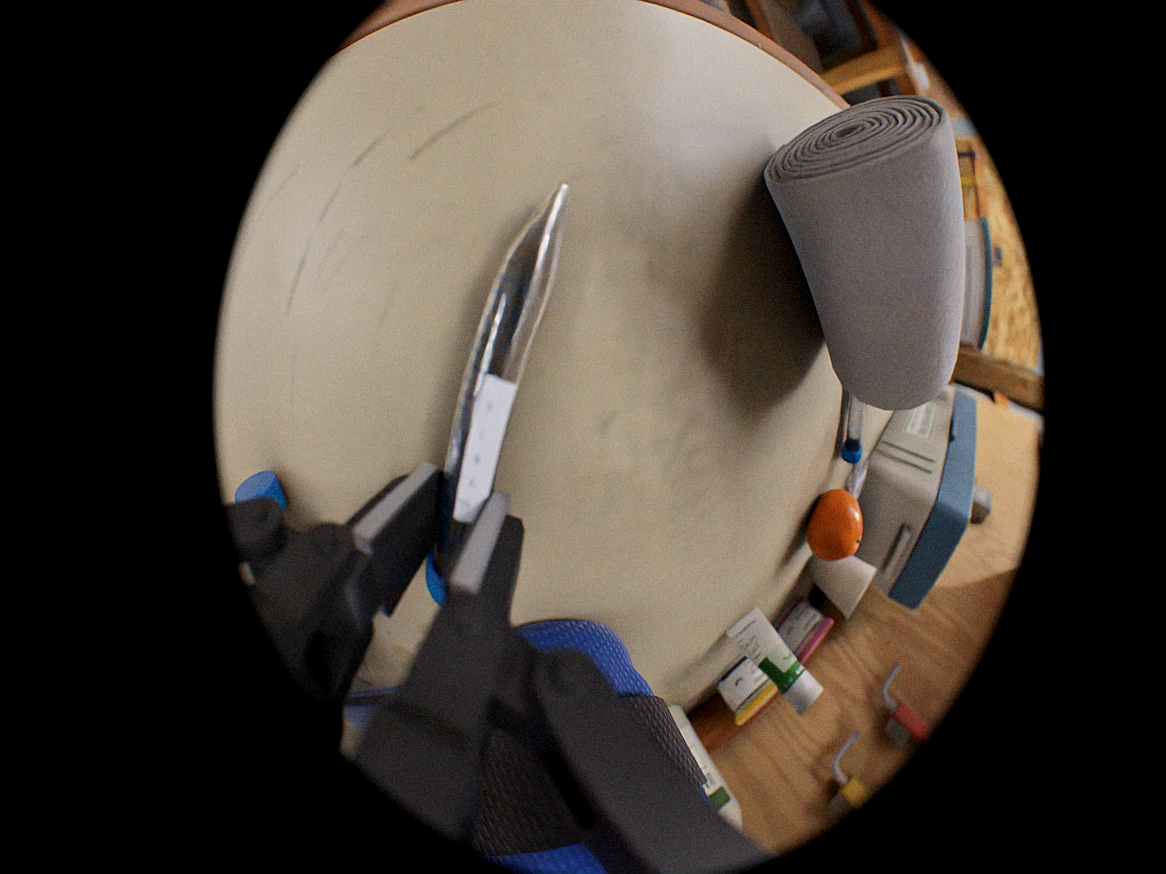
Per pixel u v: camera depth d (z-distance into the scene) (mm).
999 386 501
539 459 87
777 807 102
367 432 59
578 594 108
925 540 167
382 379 59
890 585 216
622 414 96
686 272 93
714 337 105
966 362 713
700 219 90
